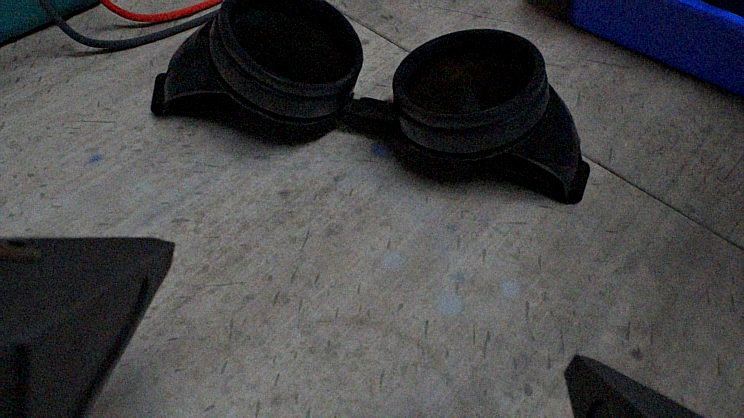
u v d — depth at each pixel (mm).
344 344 187
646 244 226
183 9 281
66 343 62
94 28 272
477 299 203
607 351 196
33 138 227
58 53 258
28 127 230
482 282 207
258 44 217
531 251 218
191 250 203
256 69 201
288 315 191
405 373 183
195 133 237
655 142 264
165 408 169
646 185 246
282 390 176
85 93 245
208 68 217
